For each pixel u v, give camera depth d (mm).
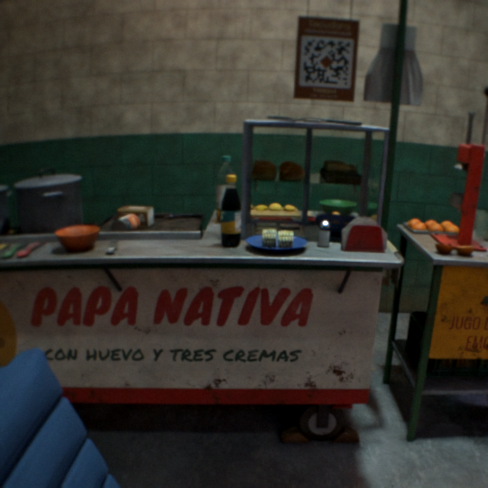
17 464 809
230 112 3024
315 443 2287
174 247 1658
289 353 2007
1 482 750
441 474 2135
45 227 1885
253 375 2035
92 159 3049
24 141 2921
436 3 2795
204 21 2735
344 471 2124
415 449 2287
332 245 1774
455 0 2789
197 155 3127
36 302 1799
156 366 1975
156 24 2704
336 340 2001
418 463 2196
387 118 3134
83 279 1783
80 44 2688
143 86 2880
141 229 2056
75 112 2891
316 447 2261
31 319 1826
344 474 2106
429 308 2044
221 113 3021
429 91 3070
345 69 1559
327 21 1478
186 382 2020
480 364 2329
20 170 3006
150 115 2972
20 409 823
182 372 1998
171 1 2645
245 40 2822
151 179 3162
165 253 1590
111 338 1901
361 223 1681
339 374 2072
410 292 3712
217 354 1978
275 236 1649
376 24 2843
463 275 1994
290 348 1997
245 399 2078
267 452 2207
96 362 1939
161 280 1820
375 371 2932
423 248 2057
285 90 2995
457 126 3190
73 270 1763
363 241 1702
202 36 2779
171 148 3086
